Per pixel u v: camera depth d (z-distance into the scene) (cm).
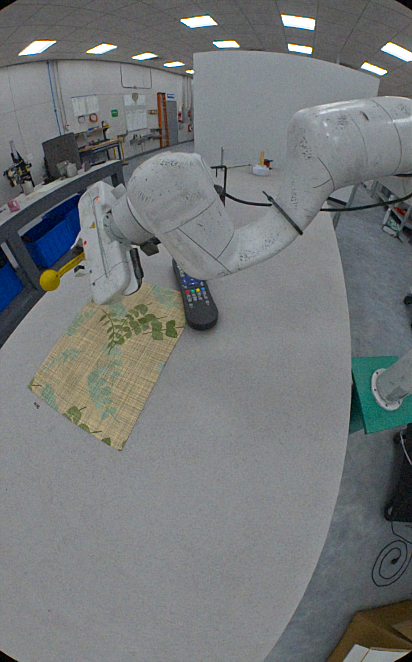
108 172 149.4
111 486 23.2
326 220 69.7
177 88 547.1
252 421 29.2
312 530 19.2
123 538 18.9
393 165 11.0
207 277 22.2
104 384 32.2
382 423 40.8
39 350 35.7
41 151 288.6
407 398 43.8
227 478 24.6
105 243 27.7
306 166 13.7
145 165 13.9
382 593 34.2
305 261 51.9
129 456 26.0
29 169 287.4
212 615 11.9
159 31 150.5
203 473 25.0
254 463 25.7
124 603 12.3
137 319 40.0
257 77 81.1
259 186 89.2
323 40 122.0
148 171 13.6
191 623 10.9
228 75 84.7
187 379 33.2
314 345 36.8
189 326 39.2
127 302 42.6
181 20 118.4
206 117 117.4
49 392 30.7
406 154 9.5
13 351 35.3
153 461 25.8
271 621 10.5
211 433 28.3
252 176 100.9
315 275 48.6
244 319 40.2
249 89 90.7
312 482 23.4
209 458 26.2
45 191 114.3
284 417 29.4
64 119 286.4
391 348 136.7
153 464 25.5
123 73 319.8
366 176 12.9
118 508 21.4
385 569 45.6
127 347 36.4
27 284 137.9
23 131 220.0
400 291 179.2
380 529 64.1
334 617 33.1
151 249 35.2
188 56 309.2
